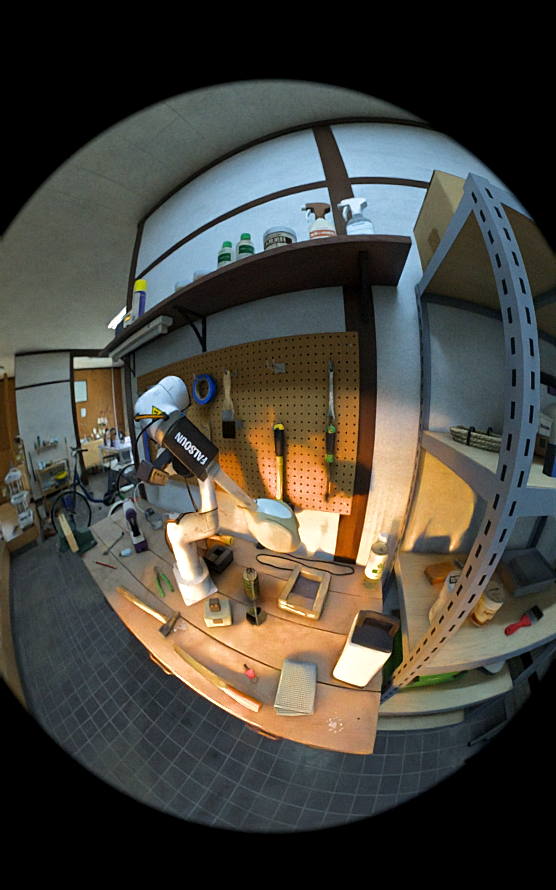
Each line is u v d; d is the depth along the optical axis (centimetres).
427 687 32.9
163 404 34.0
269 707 26.3
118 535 83.5
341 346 53.7
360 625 28.3
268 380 65.8
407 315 44.2
